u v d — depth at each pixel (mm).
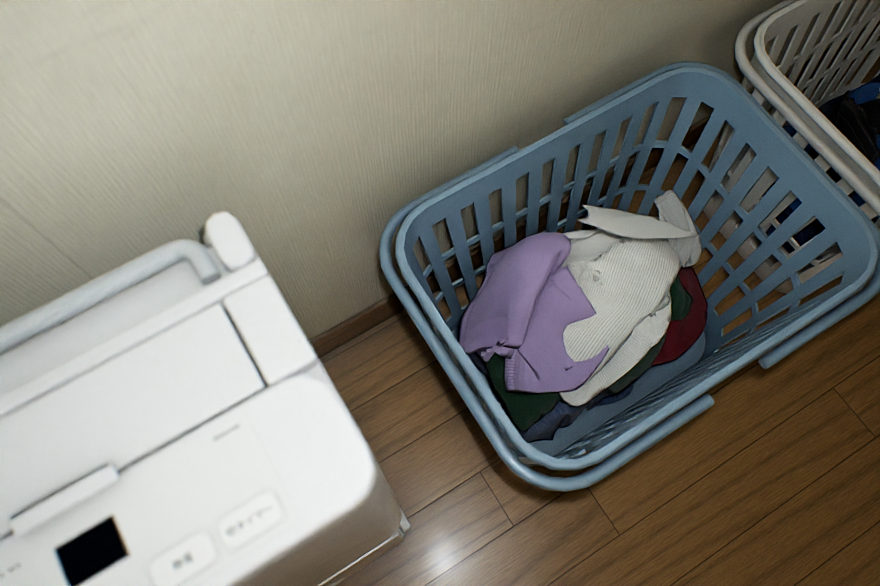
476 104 628
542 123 732
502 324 717
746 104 710
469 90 603
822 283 708
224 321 418
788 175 705
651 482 870
